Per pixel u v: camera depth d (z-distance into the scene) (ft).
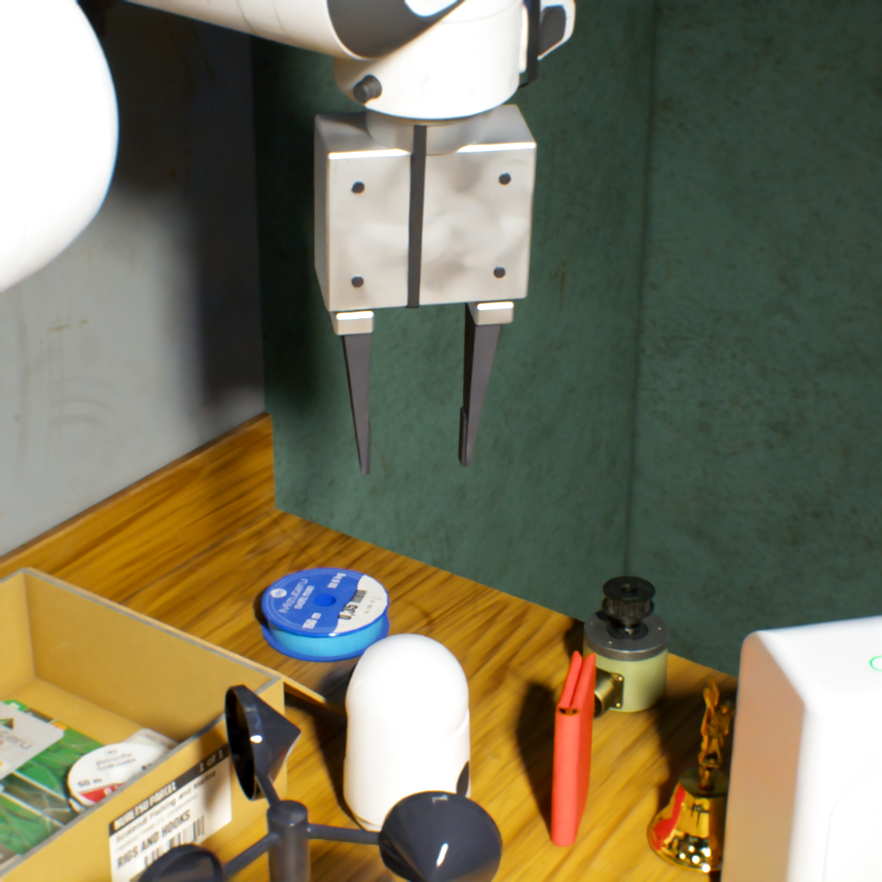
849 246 6.096
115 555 4.617
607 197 6.248
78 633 4.216
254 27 2.714
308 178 4.954
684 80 6.221
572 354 6.331
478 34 2.941
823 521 6.518
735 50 6.079
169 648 4.053
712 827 3.803
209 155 4.555
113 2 4.041
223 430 4.869
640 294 6.610
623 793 4.035
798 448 6.471
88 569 4.551
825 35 5.888
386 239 3.174
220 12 2.717
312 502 5.344
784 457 6.516
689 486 6.785
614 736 4.211
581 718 3.784
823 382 6.325
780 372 6.406
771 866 3.427
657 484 6.862
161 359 4.605
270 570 4.815
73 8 2.132
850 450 6.359
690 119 6.260
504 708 4.301
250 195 4.715
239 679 3.957
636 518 6.971
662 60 6.241
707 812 3.796
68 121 2.064
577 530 6.687
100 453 4.514
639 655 4.222
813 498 6.508
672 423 6.730
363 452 3.463
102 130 2.123
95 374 4.430
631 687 4.255
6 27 2.025
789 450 6.494
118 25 4.202
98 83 2.115
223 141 4.583
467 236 3.199
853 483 6.397
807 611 6.687
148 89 4.330
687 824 3.814
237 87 4.573
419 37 2.922
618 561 7.014
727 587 6.848
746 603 6.825
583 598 6.862
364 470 3.489
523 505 6.327
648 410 6.769
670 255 6.489
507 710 4.295
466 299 3.265
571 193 6.055
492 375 5.952
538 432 6.281
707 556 6.849
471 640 4.543
